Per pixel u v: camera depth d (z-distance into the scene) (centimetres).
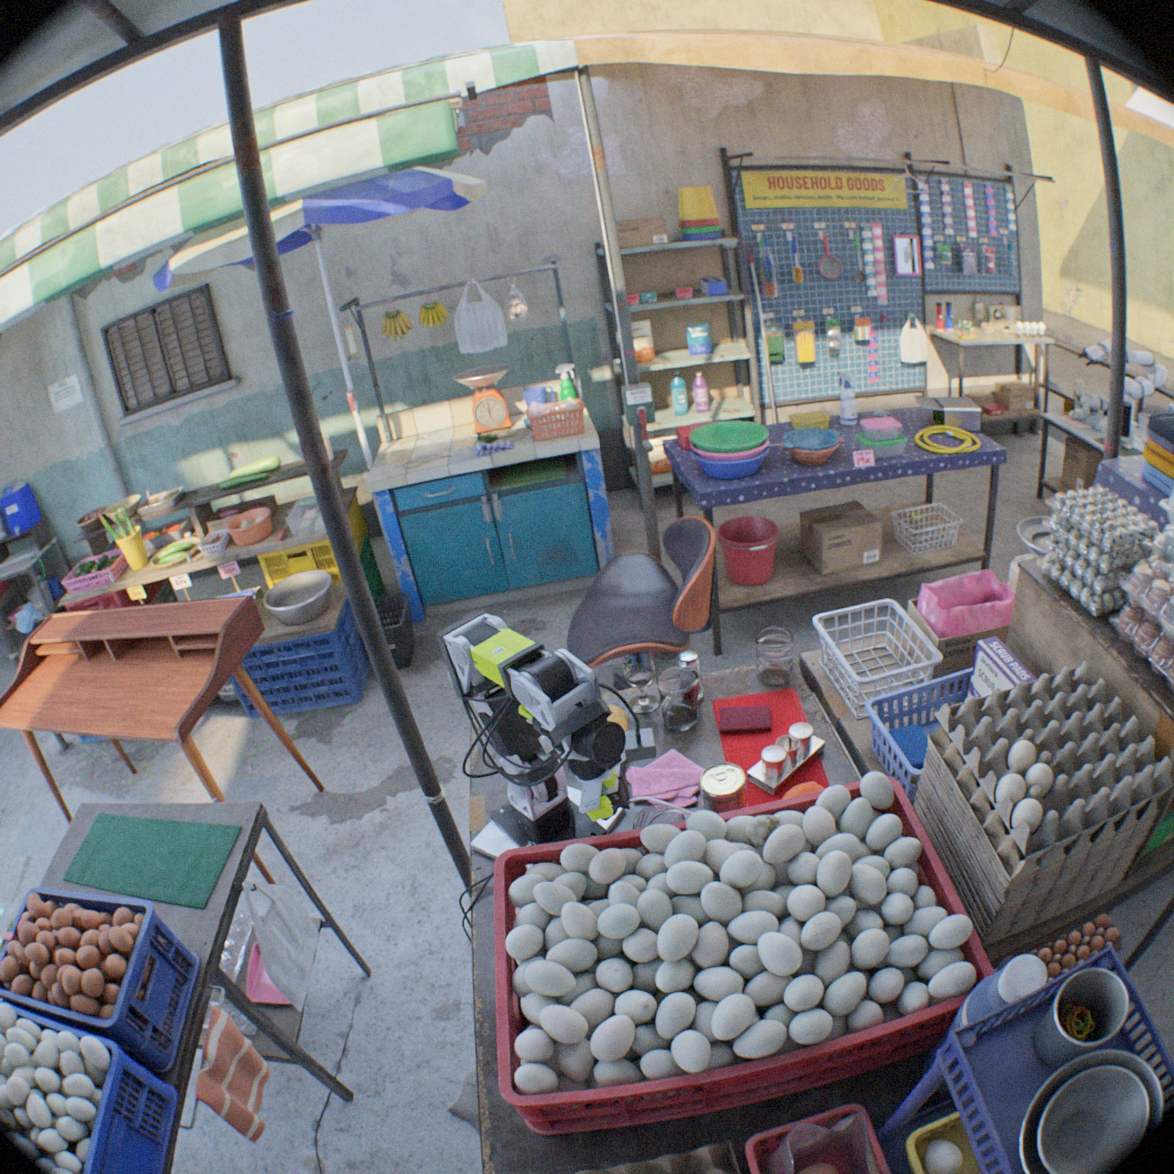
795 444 285.2
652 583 266.3
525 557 359.2
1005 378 456.0
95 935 96.1
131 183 185.2
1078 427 335.0
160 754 300.7
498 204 375.6
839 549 299.6
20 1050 68.0
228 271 371.7
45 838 251.7
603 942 85.9
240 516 339.8
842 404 308.4
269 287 109.9
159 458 424.1
